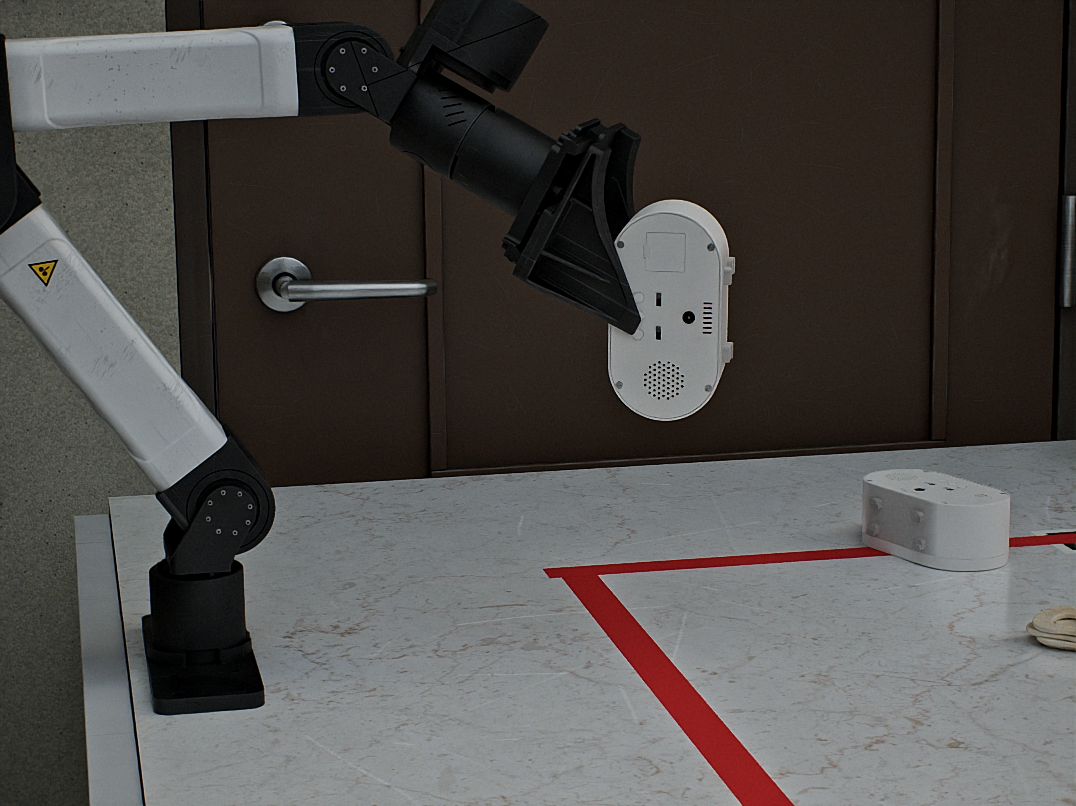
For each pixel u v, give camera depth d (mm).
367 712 1463
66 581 2153
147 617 1643
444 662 1564
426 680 1525
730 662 1555
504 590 1738
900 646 1585
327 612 1686
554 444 2235
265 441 2174
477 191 1515
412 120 1507
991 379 2320
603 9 2168
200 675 1508
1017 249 2300
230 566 1513
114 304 1489
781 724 1429
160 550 1869
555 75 2169
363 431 2192
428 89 1509
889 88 2242
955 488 1818
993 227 2291
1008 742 1391
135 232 2108
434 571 1794
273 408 2170
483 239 2183
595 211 1467
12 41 1441
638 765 1361
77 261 1476
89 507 2145
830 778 1335
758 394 2270
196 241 2121
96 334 1485
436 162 1515
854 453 2192
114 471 2144
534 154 1496
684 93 2199
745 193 2230
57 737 2178
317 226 2148
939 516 1770
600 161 1455
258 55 1469
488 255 2187
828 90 2229
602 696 1488
